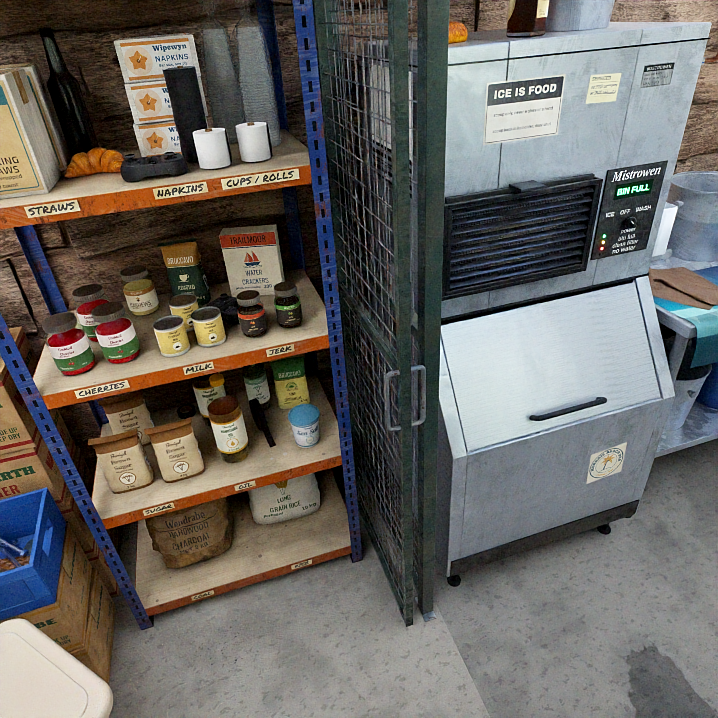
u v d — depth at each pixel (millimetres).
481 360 1485
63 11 1288
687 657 1610
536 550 1951
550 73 1201
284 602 1840
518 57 1158
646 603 1759
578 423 1538
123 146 1475
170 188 1115
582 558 1912
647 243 1543
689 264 1881
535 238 1402
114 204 1100
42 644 1221
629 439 1656
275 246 1553
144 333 1484
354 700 1567
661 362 1608
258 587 1894
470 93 1168
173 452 1554
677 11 1768
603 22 1306
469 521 1617
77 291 1409
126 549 2065
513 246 1379
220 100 1488
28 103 1090
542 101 1228
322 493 2111
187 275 1555
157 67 1210
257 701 1581
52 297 1595
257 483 1612
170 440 1536
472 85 1161
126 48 1176
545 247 1416
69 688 1133
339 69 1416
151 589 1801
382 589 1858
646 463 1756
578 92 1245
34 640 1230
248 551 1904
